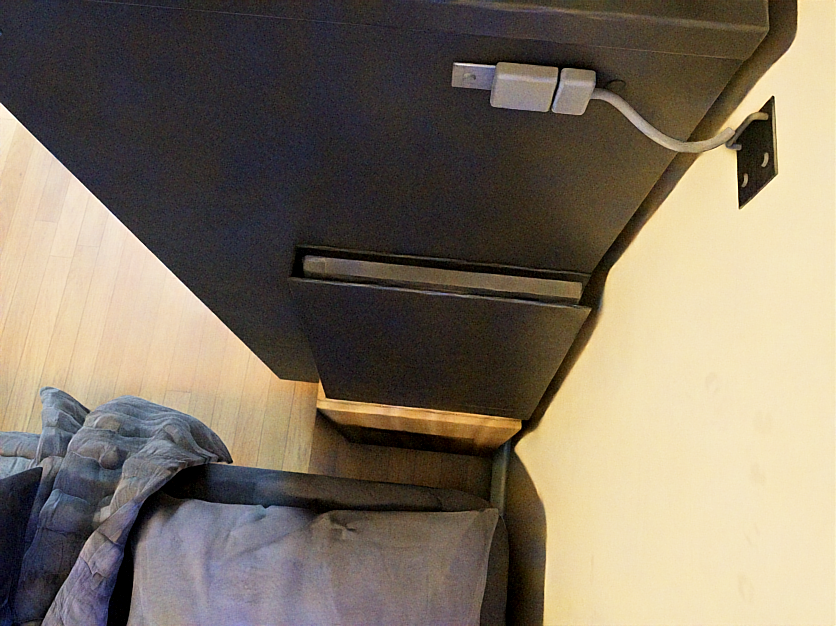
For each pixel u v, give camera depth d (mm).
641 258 591
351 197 579
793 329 328
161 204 636
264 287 853
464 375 866
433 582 762
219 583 741
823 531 287
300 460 1493
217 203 621
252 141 506
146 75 439
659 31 347
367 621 726
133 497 804
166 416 989
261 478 914
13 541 764
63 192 1673
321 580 748
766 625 325
